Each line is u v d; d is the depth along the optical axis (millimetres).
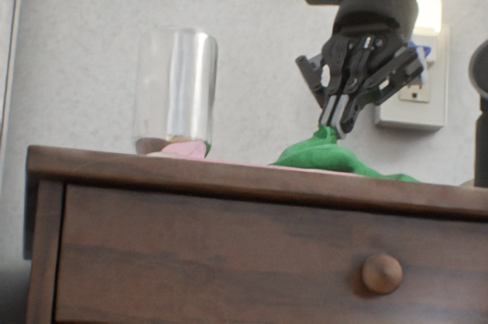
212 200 1120
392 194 1124
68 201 1103
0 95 761
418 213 1146
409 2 1345
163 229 1109
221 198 1122
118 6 1624
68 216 1100
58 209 1102
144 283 1098
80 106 1593
